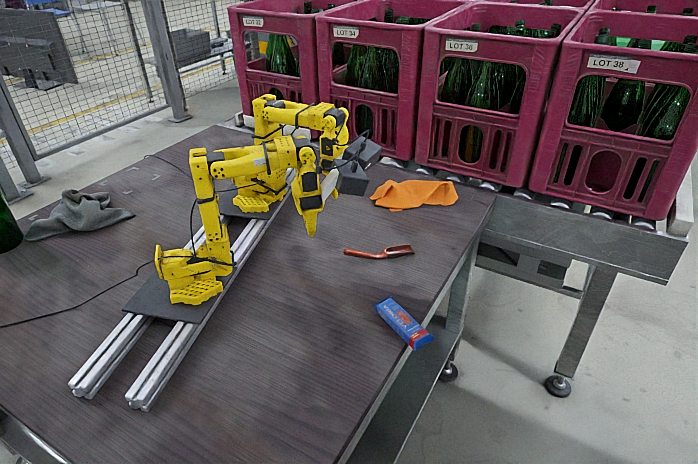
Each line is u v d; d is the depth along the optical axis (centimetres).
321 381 69.6
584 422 133.2
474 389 142.8
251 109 147.3
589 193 106.9
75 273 91.1
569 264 115.1
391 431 108.7
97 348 75.4
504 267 135.0
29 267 92.8
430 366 123.9
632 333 160.5
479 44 102.4
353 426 63.5
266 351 74.4
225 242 76.2
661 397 139.6
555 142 103.9
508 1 161.9
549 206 109.6
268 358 73.3
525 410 136.6
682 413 135.1
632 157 98.4
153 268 92.1
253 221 100.0
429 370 122.9
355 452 104.7
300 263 92.8
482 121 110.9
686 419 133.5
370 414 70.0
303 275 89.7
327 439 62.0
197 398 67.4
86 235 101.8
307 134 138.4
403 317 77.1
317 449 60.8
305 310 81.9
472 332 161.8
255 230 97.2
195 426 63.8
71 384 66.2
